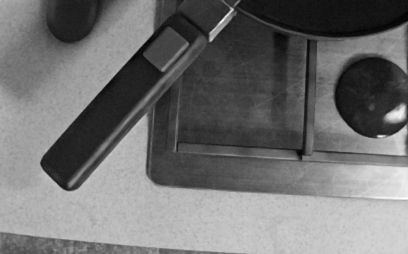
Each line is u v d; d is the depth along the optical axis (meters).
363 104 0.528
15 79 0.545
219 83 0.539
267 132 0.534
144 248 1.421
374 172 0.530
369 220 0.531
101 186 0.534
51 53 0.548
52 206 0.532
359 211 0.532
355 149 0.533
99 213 0.531
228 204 0.533
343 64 0.542
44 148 0.537
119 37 0.549
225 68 0.540
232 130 0.534
